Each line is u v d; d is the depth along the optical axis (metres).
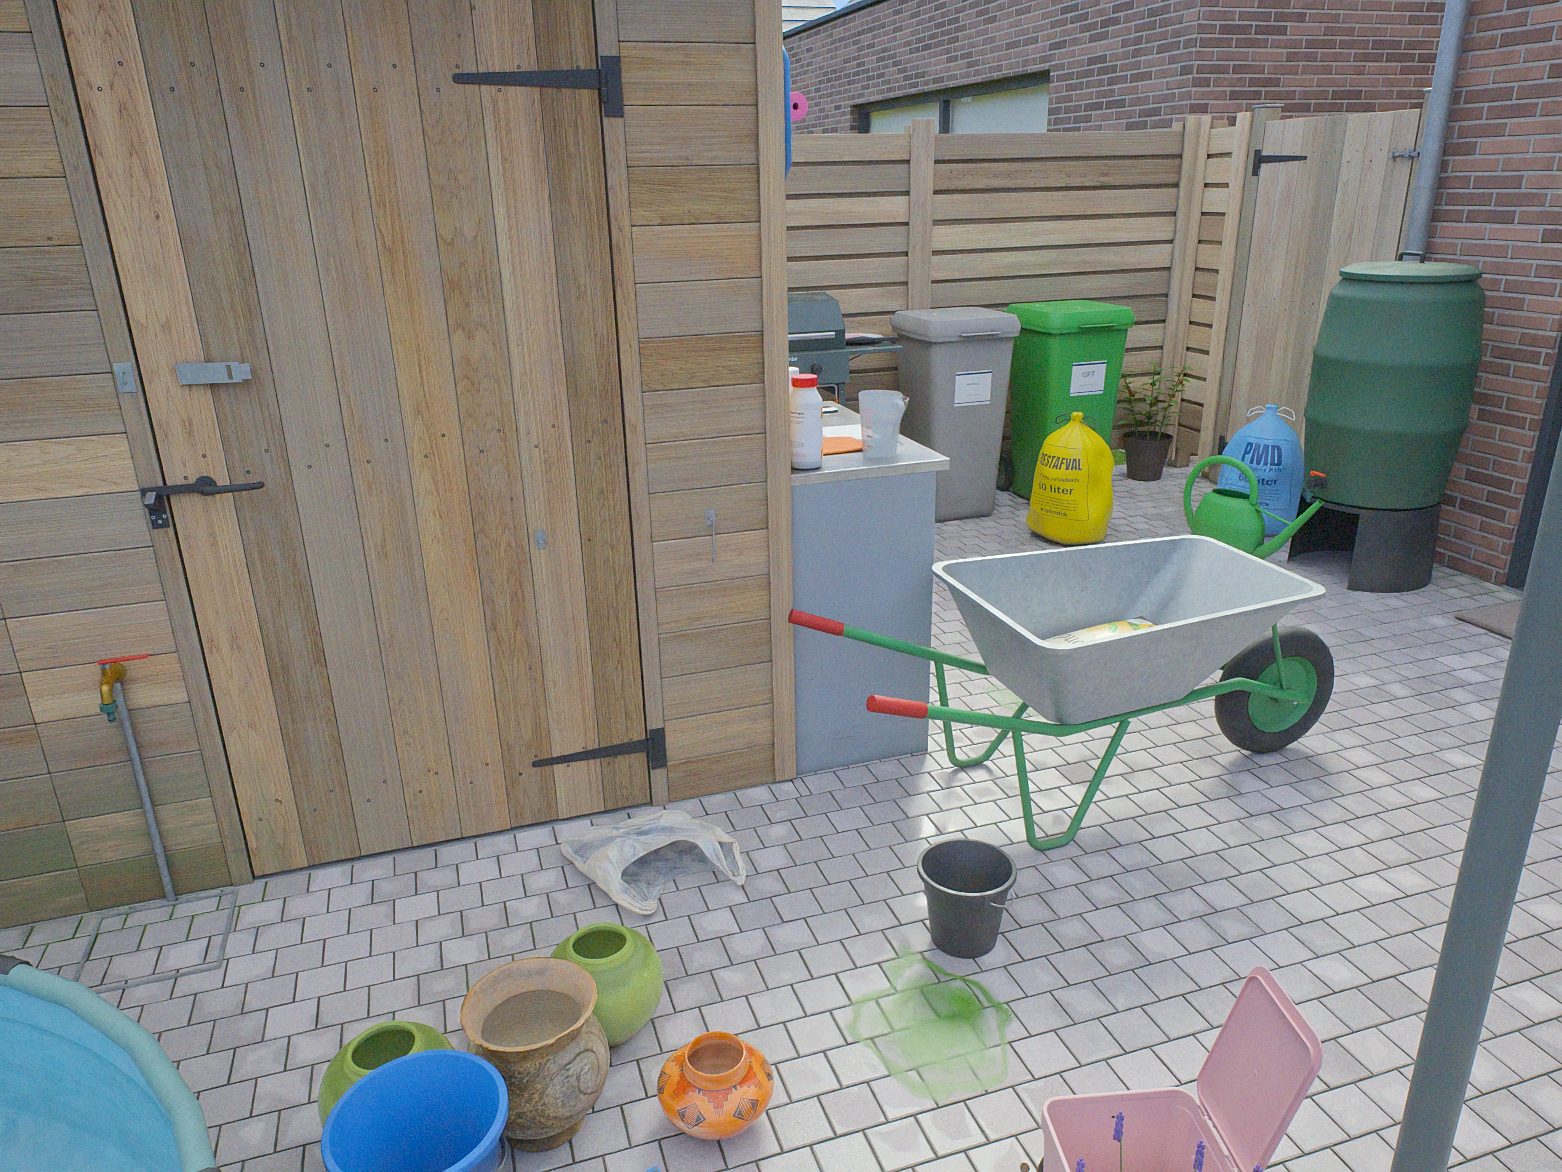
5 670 2.367
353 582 2.532
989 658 2.904
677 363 2.605
